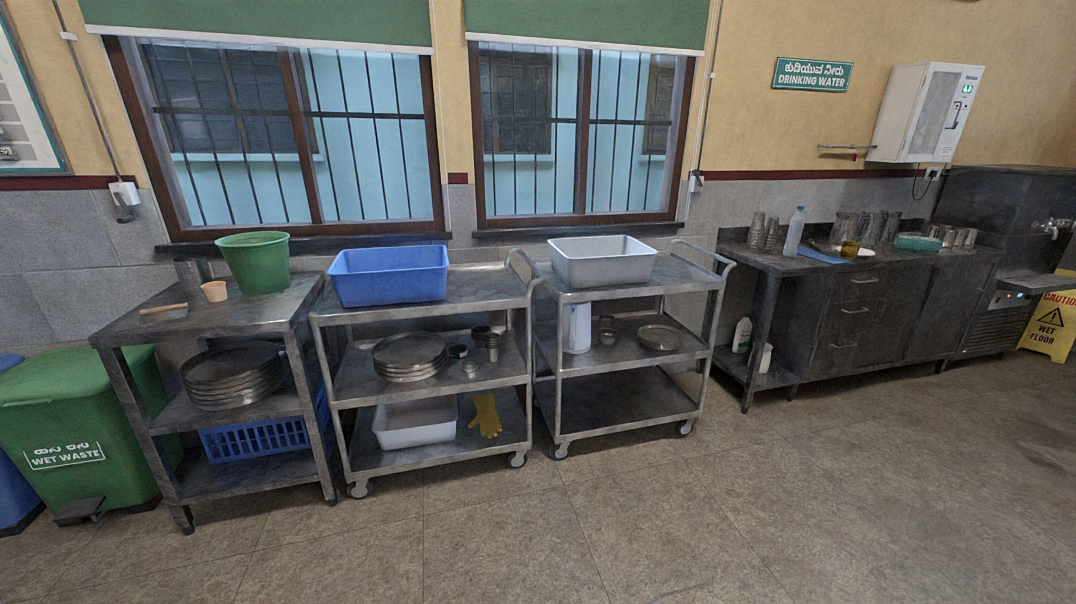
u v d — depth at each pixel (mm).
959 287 2452
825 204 2552
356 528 1636
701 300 2564
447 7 1667
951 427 2272
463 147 1875
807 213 2540
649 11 1856
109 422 1507
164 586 1418
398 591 1417
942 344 2616
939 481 1913
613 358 1911
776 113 2239
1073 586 1473
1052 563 1552
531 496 1794
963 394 2567
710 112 2134
